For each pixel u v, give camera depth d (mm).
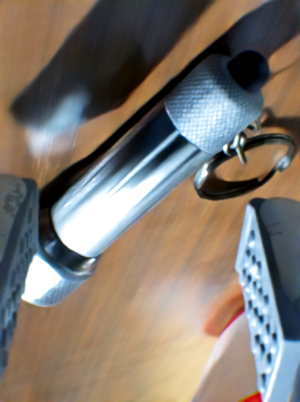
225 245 216
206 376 258
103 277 206
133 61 130
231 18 129
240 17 129
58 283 153
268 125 165
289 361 108
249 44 137
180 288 233
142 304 234
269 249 122
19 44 116
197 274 228
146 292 226
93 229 147
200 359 316
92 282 206
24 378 259
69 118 138
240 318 259
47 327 224
